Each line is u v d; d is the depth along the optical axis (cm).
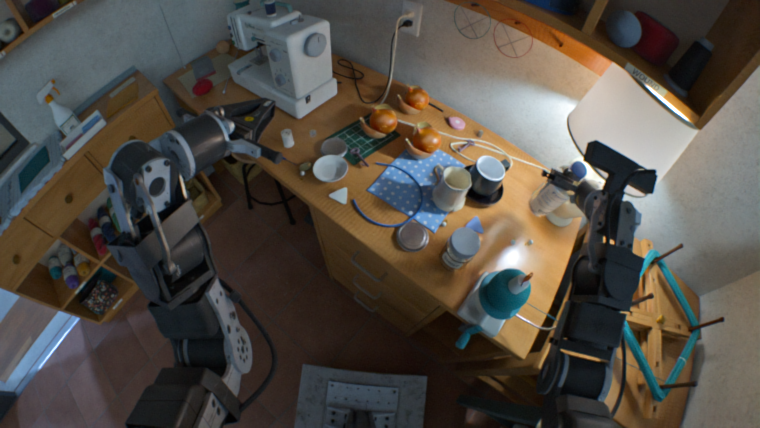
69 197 67.8
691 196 48.0
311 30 65.0
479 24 65.0
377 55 97.5
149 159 19.6
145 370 104.4
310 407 68.6
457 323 97.3
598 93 40.6
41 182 56.8
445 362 110.0
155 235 20.5
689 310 47.2
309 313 128.0
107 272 111.5
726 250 44.1
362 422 51.4
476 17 63.9
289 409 104.5
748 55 14.6
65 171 63.8
